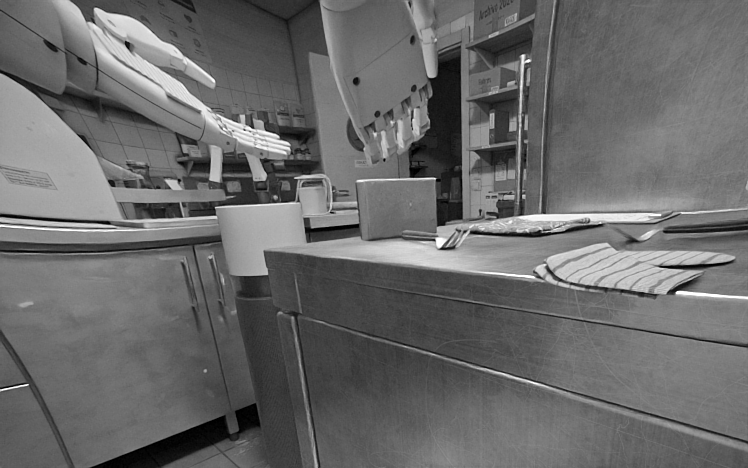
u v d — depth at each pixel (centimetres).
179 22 400.7
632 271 30.1
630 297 27.8
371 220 65.1
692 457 28.0
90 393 137.8
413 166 600.2
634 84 87.5
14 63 38.3
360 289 48.4
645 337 28.0
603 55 89.9
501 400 38.1
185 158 392.5
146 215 382.1
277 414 133.6
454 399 42.3
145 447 178.4
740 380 25.2
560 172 102.0
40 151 155.6
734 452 26.3
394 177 408.0
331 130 352.5
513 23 273.0
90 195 162.9
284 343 65.6
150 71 43.0
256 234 114.4
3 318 124.0
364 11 30.2
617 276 28.6
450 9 328.2
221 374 166.8
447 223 319.0
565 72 95.3
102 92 354.5
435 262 41.9
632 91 87.9
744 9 78.4
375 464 56.8
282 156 50.3
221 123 47.6
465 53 326.2
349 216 192.3
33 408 131.1
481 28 288.6
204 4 412.2
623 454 31.3
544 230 60.1
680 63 82.9
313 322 57.6
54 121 156.9
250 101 445.9
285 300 61.3
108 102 362.8
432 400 44.8
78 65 39.2
